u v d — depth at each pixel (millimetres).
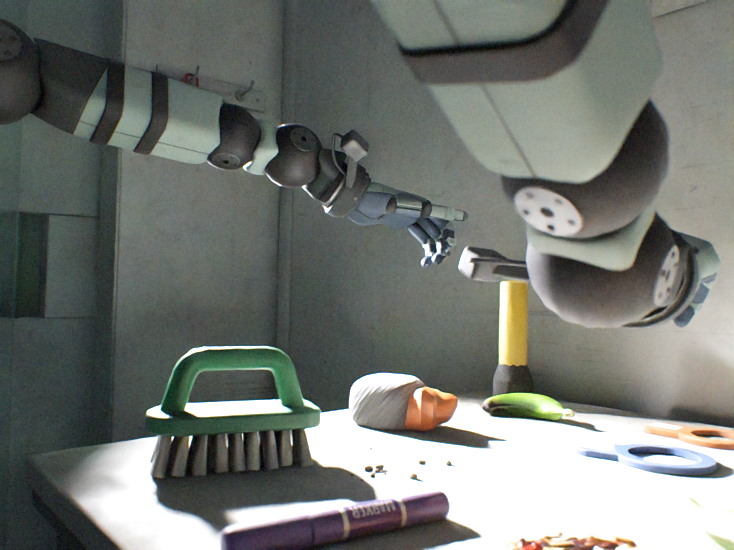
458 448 531
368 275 1117
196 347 1222
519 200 255
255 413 452
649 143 231
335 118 1211
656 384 717
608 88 202
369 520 334
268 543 304
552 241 279
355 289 1144
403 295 1045
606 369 764
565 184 235
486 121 222
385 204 682
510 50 180
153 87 577
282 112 1361
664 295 297
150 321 1163
